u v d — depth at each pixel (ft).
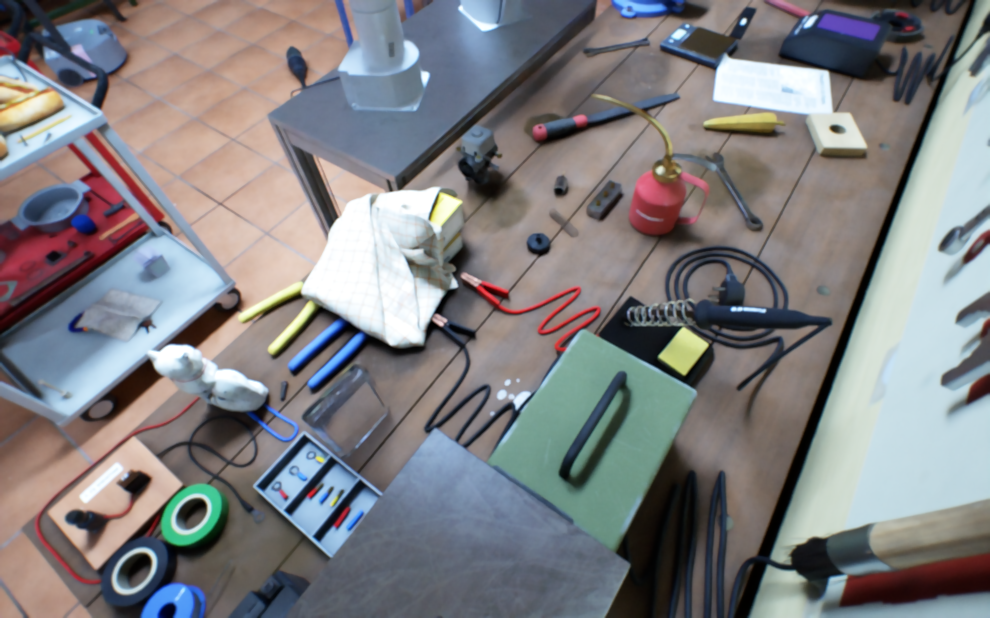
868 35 3.158
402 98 3.157
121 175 5.702
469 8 3.762
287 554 1.768
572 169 2.851
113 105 8.426
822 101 3.128
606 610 1.080
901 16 3.550
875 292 2.311
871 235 2.508
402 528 1.186
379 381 2.142
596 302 2.335
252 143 7.745
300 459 1.954
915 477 0.929
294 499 1.838
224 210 6.935
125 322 5.354
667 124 3.051
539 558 1.141
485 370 2.156
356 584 1.123
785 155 2.862
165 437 2.029
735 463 1.899
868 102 3.108
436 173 2.868
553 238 2.571
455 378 2.139
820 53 3.260
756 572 1.862
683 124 3.047
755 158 2.856
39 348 5.275
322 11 10.039
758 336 2.189
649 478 1.485
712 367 2.128
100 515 1.785
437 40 3.668
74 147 6.407
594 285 2.390
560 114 3.139
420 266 2.385
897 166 2.780
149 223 5.937
